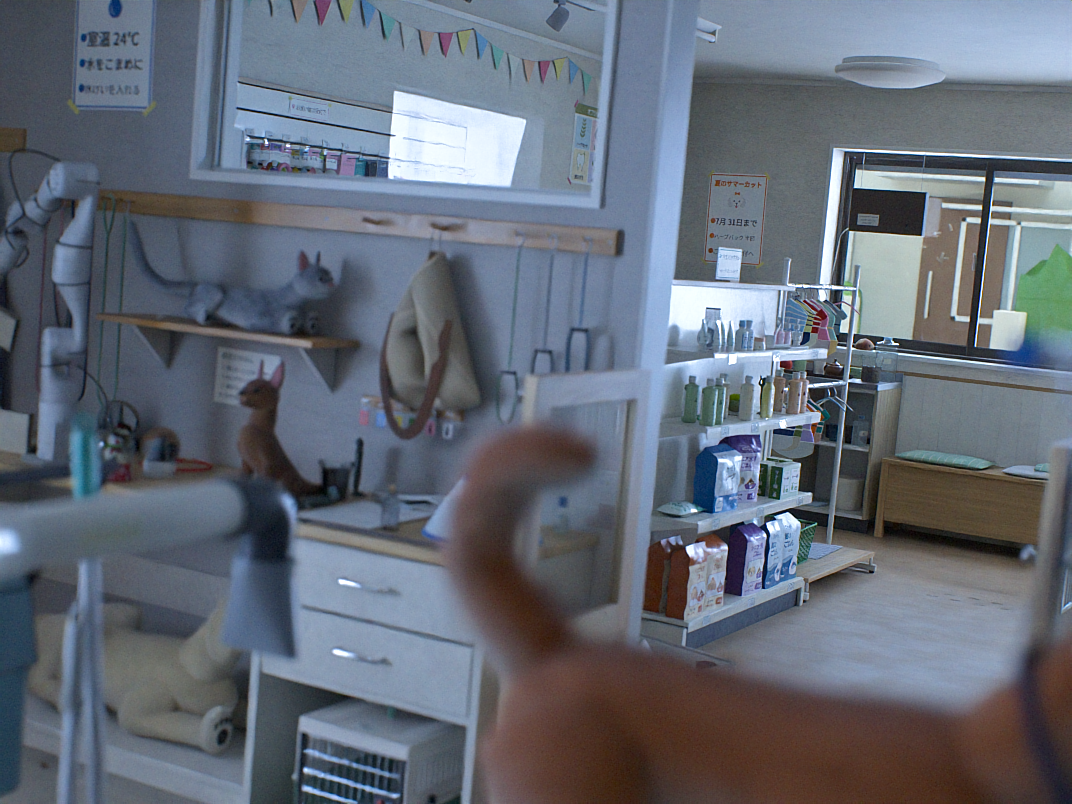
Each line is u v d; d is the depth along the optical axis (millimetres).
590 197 3714
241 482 2084
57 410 4026
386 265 4022
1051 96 8323
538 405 3213
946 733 1053
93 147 4501
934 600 6930
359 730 3535
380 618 3487
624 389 3541
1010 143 8436
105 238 4493
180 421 4384
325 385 4096
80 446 2064
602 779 1117
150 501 1935
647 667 1165
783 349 6163
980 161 8686
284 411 4203
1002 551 8351
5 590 2477
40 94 4594
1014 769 1011
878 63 7685
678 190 3735
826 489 9003
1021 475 8100
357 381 4082
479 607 1228
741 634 5989
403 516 3745
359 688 3523
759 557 6165
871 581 7234
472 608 1231
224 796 3770
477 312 3894
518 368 3844
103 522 1854
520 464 1213
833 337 6988
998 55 7357
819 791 1057
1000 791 1011
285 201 4172
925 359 8698
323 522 3602
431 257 3907
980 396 8569
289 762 3810
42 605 4679
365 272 4055
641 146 3657
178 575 4390
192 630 4394
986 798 1015
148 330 4306
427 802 3538
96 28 4472
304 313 4156
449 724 3635
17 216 4160
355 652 3525
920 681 5522
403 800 3468
